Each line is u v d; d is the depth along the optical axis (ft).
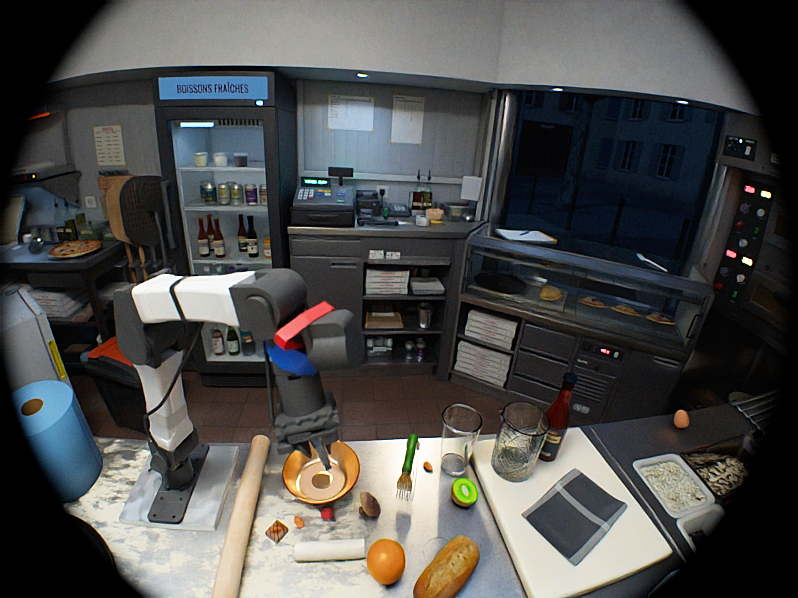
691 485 2.423
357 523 2.144
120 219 6.136
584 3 4.975
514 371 6.989
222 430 6.341
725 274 5.659
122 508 1.999
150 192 6.214
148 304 1.503
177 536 1.913
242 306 1.340
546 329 6.419
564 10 5.153
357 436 6.503
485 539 2.079
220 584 1.596
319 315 1.391
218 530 1.997
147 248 7.658
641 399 5.893
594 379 6.219
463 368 7.660
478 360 7.401
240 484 2.209
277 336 1.307
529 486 2.348
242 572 1.783
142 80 6.575
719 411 3.181
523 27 5.539
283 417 1.454
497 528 2.150
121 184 6.018
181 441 1.978
